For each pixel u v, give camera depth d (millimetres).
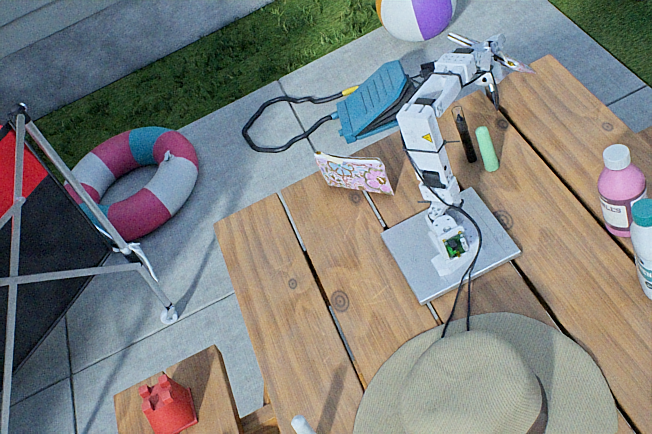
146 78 3624
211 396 1806
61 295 2286
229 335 2507
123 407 1870
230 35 3659
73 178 2216
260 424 1766
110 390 2525
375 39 3261
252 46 3541
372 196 1596
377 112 2830
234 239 1647
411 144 1333
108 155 3136
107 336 2680
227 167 3046
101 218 2310
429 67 1477
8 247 2141
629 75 2663
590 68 2744
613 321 1253
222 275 2686
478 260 1395
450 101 1325
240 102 3290
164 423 1757
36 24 3479
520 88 1656
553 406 1178
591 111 1550
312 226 1597
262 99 3253
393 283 1438
